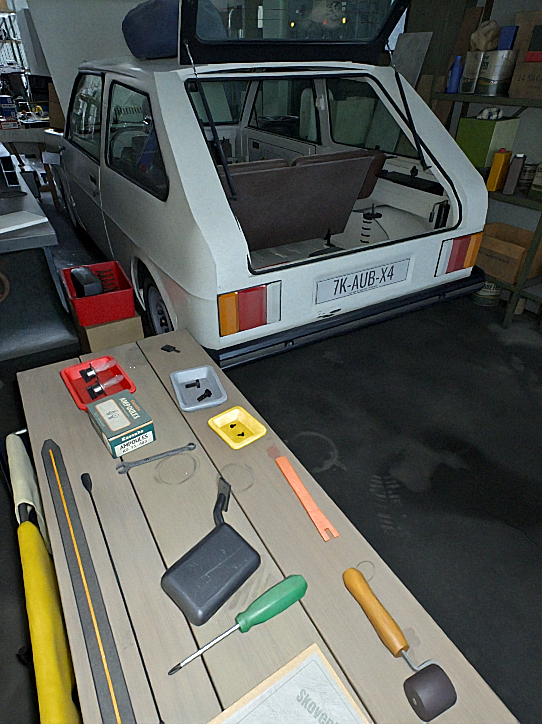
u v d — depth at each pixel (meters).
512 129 2.715
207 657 0.568
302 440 2.020
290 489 0.781
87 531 0.715
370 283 2.049
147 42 2.159
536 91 2.341
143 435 0.854
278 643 0.580
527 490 1.797
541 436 2.047
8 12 7.494
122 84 2.128
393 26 2.147
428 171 2.466
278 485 0.788
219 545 0.646
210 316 1.727
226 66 1.973
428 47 3.231
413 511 1.710
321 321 1.938
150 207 1.925
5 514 1.706
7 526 1.663
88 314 2.107
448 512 1.708
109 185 2.417
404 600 0.626
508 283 2.743
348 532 0.712
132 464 0.823
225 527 0.667
